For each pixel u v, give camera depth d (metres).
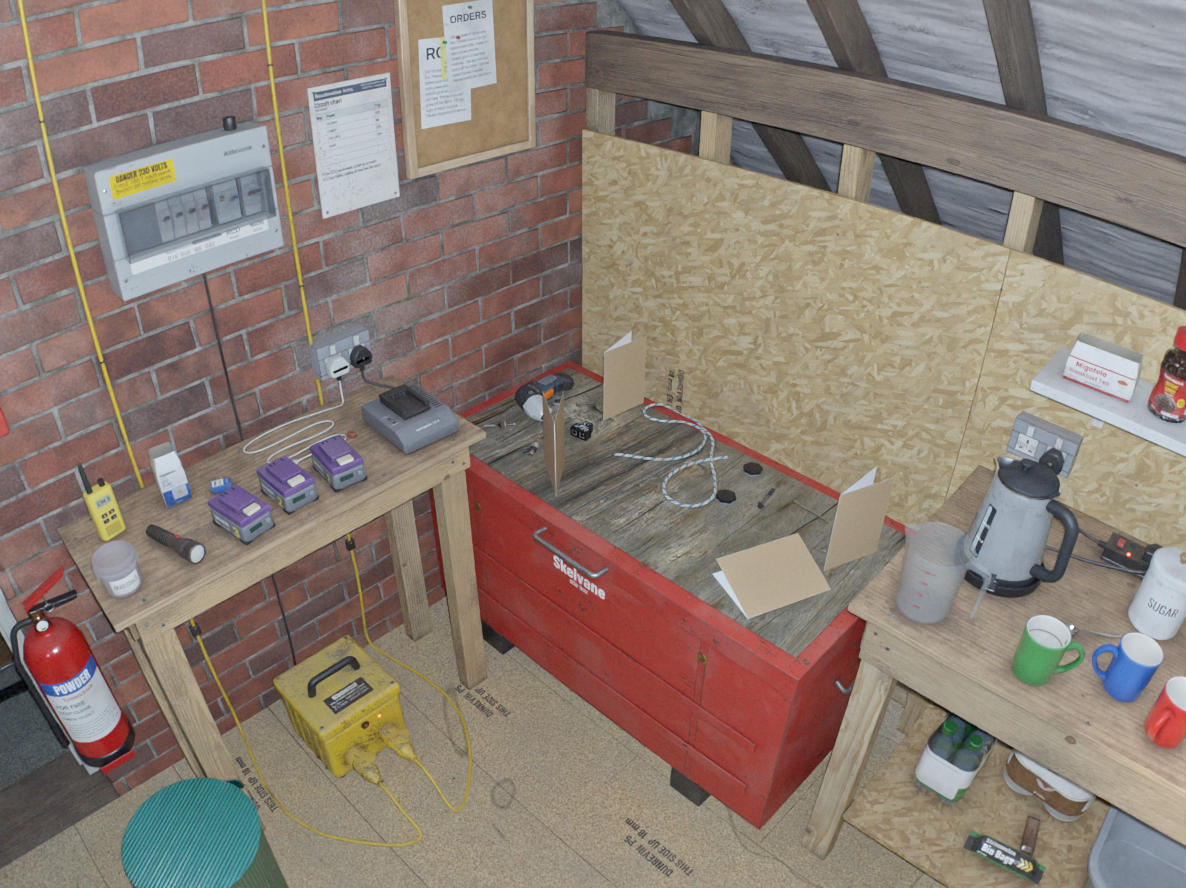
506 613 2.346
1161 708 1.179
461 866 1.918
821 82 1.773
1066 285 1.561
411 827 2.003
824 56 1.959
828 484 2.216
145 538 1.613
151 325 1.641
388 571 2.454
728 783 1.914
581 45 2.187
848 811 1.810
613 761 2.186
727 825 2.021
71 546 1.582
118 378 1.629
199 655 2.052
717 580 1.816
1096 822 1.731
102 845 1.873
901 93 1.654
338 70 1.719
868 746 1.668
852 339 1.985
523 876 1.901
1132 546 1.558
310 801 2.048
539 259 2.408
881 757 2.180
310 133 1.735
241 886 1.545
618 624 1.975
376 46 1.756
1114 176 1.414
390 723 2.157
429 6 1.793
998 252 1.639
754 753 1.803
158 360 1.684
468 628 2.258
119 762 1.758
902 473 2.033
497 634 2.457
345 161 1.825
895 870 1.894
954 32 1.589
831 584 1.804
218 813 1.646
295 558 1.697
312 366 1.983
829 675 1.760
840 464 2.161
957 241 1.695
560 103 2.223
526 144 2.168
